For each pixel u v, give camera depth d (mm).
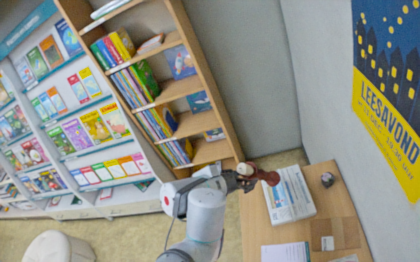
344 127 830
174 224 2030
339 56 684
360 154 714
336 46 681
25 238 2610
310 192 1003
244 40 1449
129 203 2013
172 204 574
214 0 1270
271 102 1793
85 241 2225
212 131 1930
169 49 1469
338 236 797
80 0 1155
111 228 2248
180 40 1160
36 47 1408
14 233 2792
